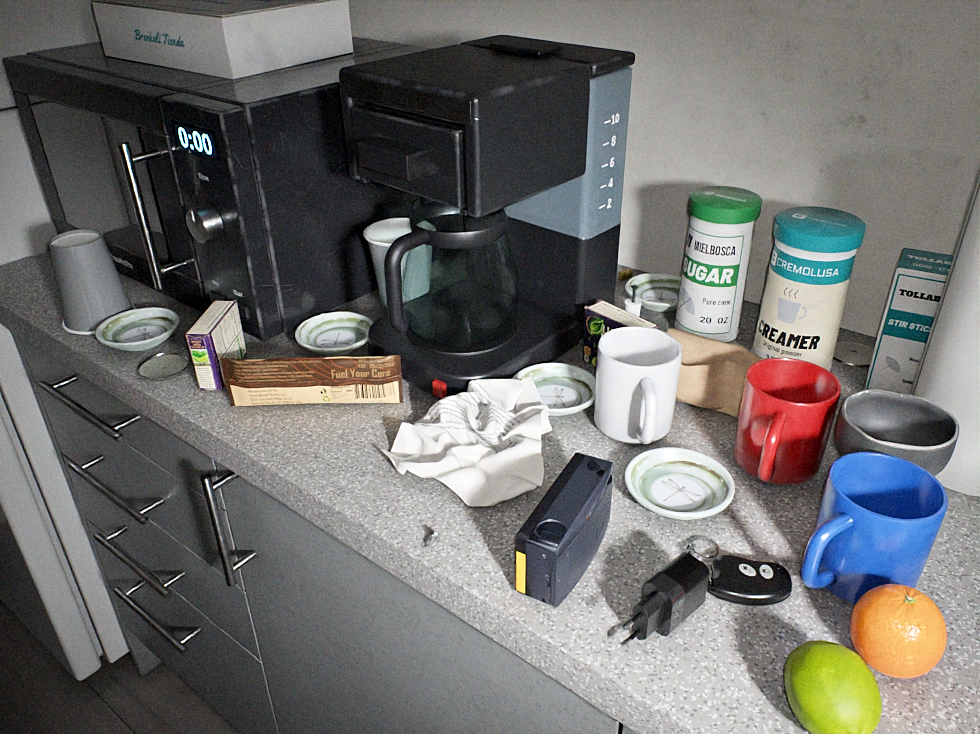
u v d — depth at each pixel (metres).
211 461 0.968
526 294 0.990
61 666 1.683
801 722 0.520
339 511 0.729
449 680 0.816
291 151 0.906
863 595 0.580
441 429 0.796
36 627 1.632
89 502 1.370
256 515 0.951
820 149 0.935
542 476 0.743
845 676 0.508
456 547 0.687
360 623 0.893
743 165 1.001
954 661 0.583
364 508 0.731
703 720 0.545
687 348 0.844
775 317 0.880
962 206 0.867
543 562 0.607
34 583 1.458
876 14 0.843
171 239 1.002
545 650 0.611
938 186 0.874
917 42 0.830
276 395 0.861
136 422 1.072
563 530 0.611
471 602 0.650
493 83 0.727
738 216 0.884
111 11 1.025
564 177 0.826
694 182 1.053
